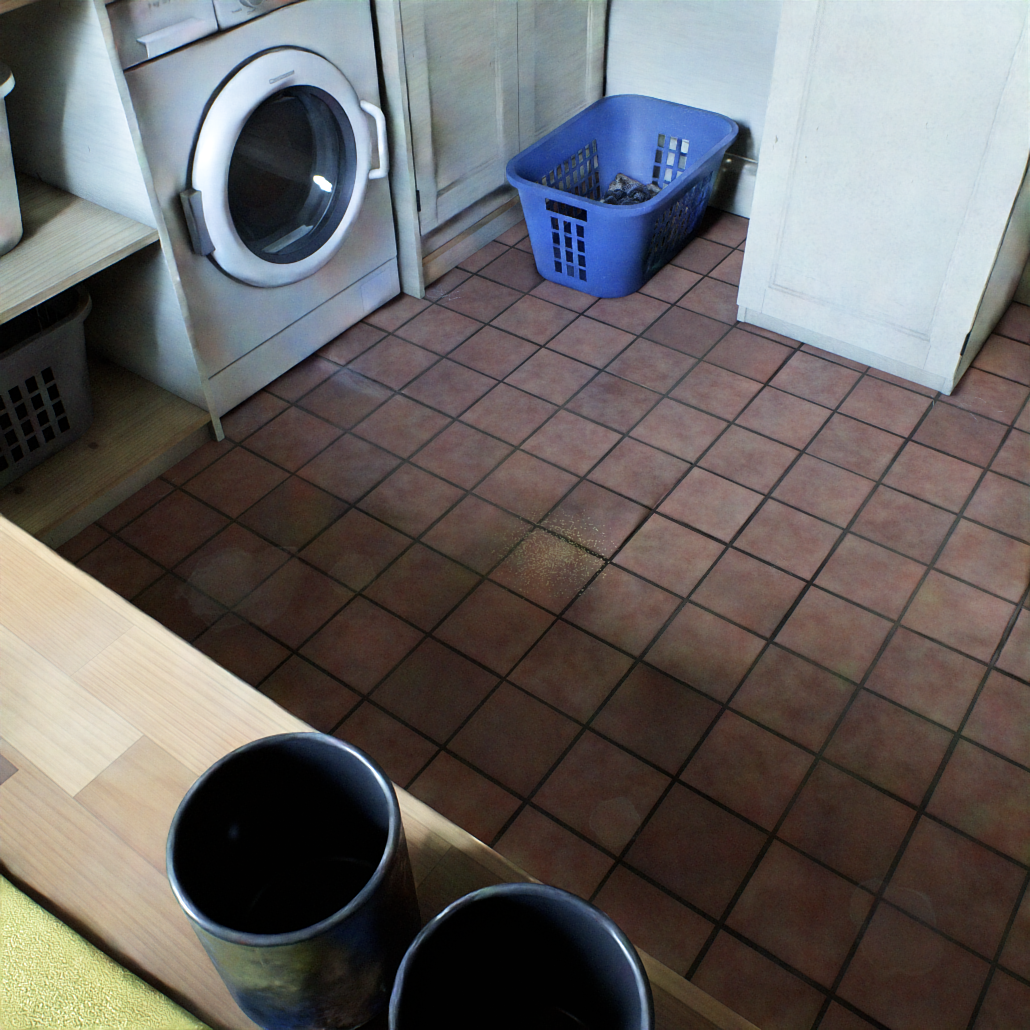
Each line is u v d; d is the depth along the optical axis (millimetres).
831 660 1650
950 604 1729
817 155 1986
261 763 376
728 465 1991
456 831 448
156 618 1739
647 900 1369
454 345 2297
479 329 2343
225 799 373
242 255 1902
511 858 1415
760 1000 1272
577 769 1515
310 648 1687
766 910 1355
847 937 1327
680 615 1723
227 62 1753
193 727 489
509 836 1439
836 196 2012
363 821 402
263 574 1808
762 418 2093
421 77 2115
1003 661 1641
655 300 2414
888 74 1815
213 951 336
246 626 1723
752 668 1643
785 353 2253
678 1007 393
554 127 2602
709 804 1470
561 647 1679
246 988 349
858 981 1286
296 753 377
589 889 1381
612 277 2364
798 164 2021
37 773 472
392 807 350
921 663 1642
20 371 1758
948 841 1420
